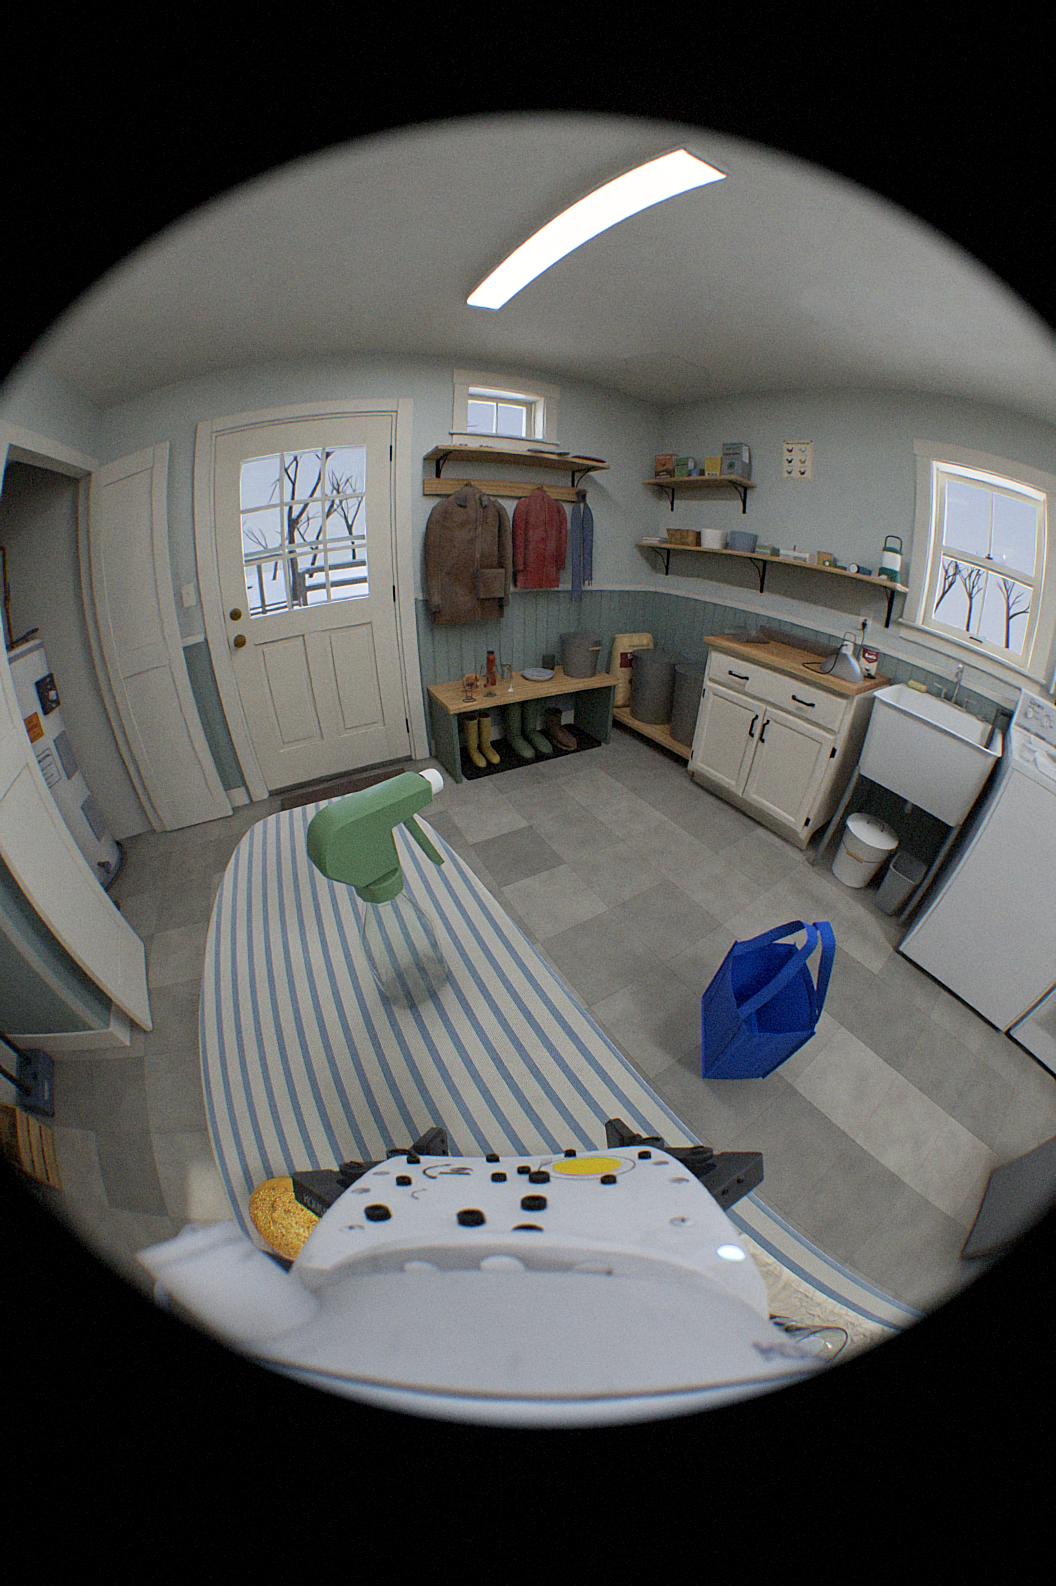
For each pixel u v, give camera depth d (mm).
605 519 2367
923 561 1220
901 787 1235
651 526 2557
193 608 1424
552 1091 259
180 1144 474
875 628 1579
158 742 1501
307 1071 245
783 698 1614
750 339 970
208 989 288
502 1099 251
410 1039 291
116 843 1515
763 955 994
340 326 871
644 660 2534
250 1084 218
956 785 1018
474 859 1733
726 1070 851
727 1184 74
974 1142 370
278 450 1284
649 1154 87
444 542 1850
